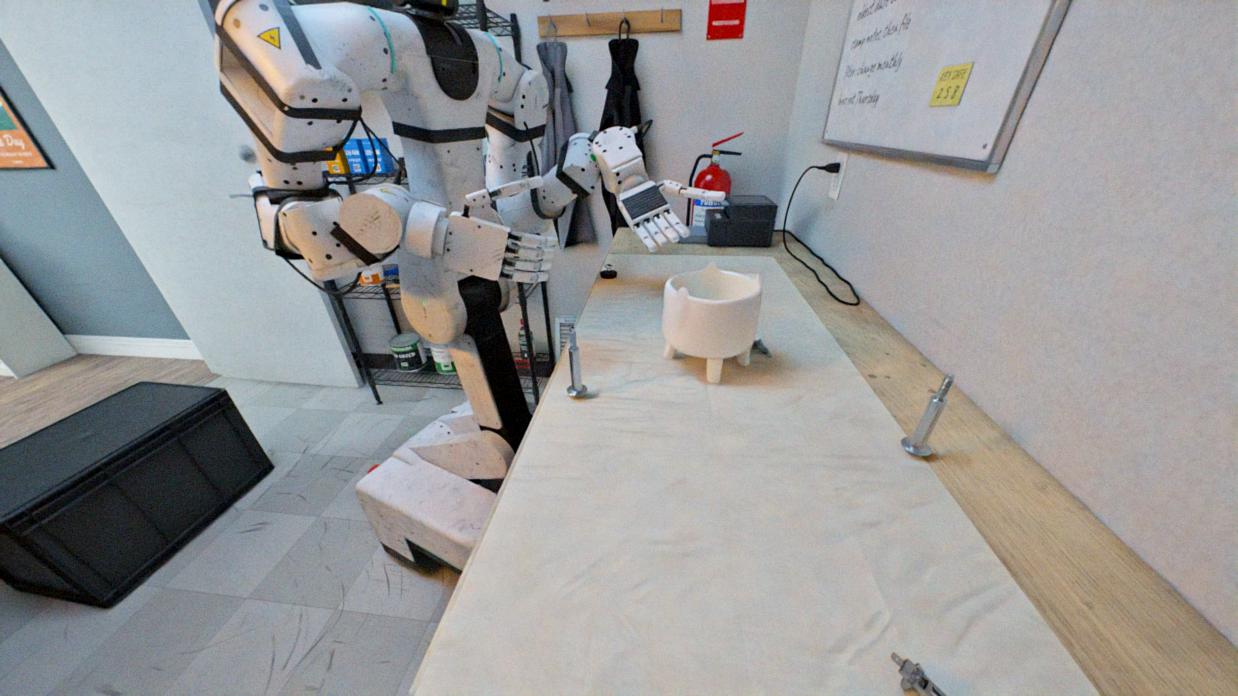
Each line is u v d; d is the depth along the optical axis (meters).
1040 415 0.489
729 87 1.518
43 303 2.493
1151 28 0.393
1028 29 0.517
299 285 1.939
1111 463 0.411
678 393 0.616
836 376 0.648
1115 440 0.408
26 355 2.441
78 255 2.274
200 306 2.106
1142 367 0.388
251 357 2.242
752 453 0.504
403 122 0.701
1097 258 0.433
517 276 0.630
